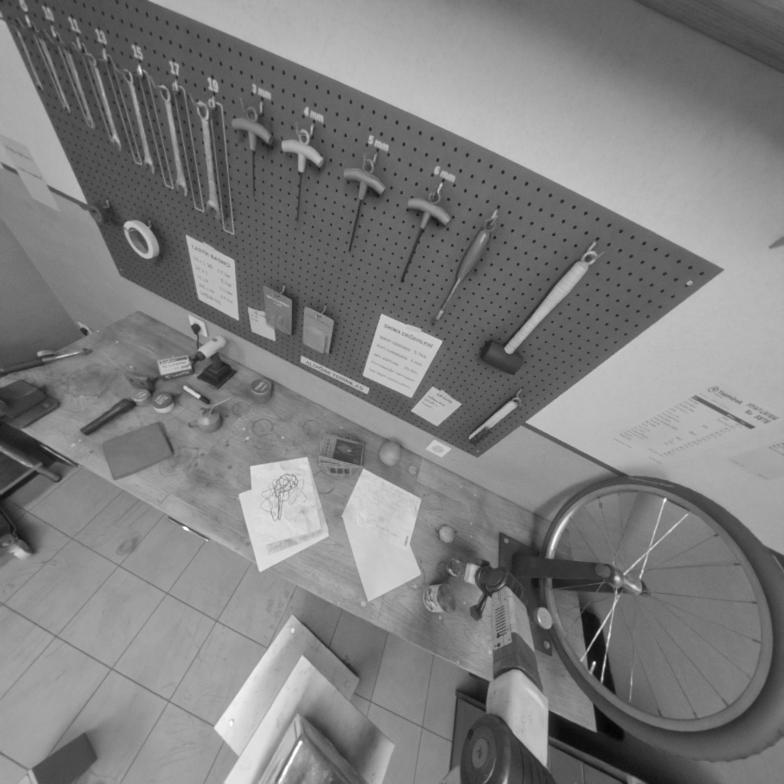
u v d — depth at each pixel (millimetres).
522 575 946
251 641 1281
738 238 439
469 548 1024
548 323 629
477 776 327
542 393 762
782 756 698
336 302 807
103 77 602
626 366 650
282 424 1121
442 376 853
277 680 1215
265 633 1315
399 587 873
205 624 1270
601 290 546
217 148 625
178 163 640
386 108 476
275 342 1029
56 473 1452
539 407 797
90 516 1385
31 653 1053
